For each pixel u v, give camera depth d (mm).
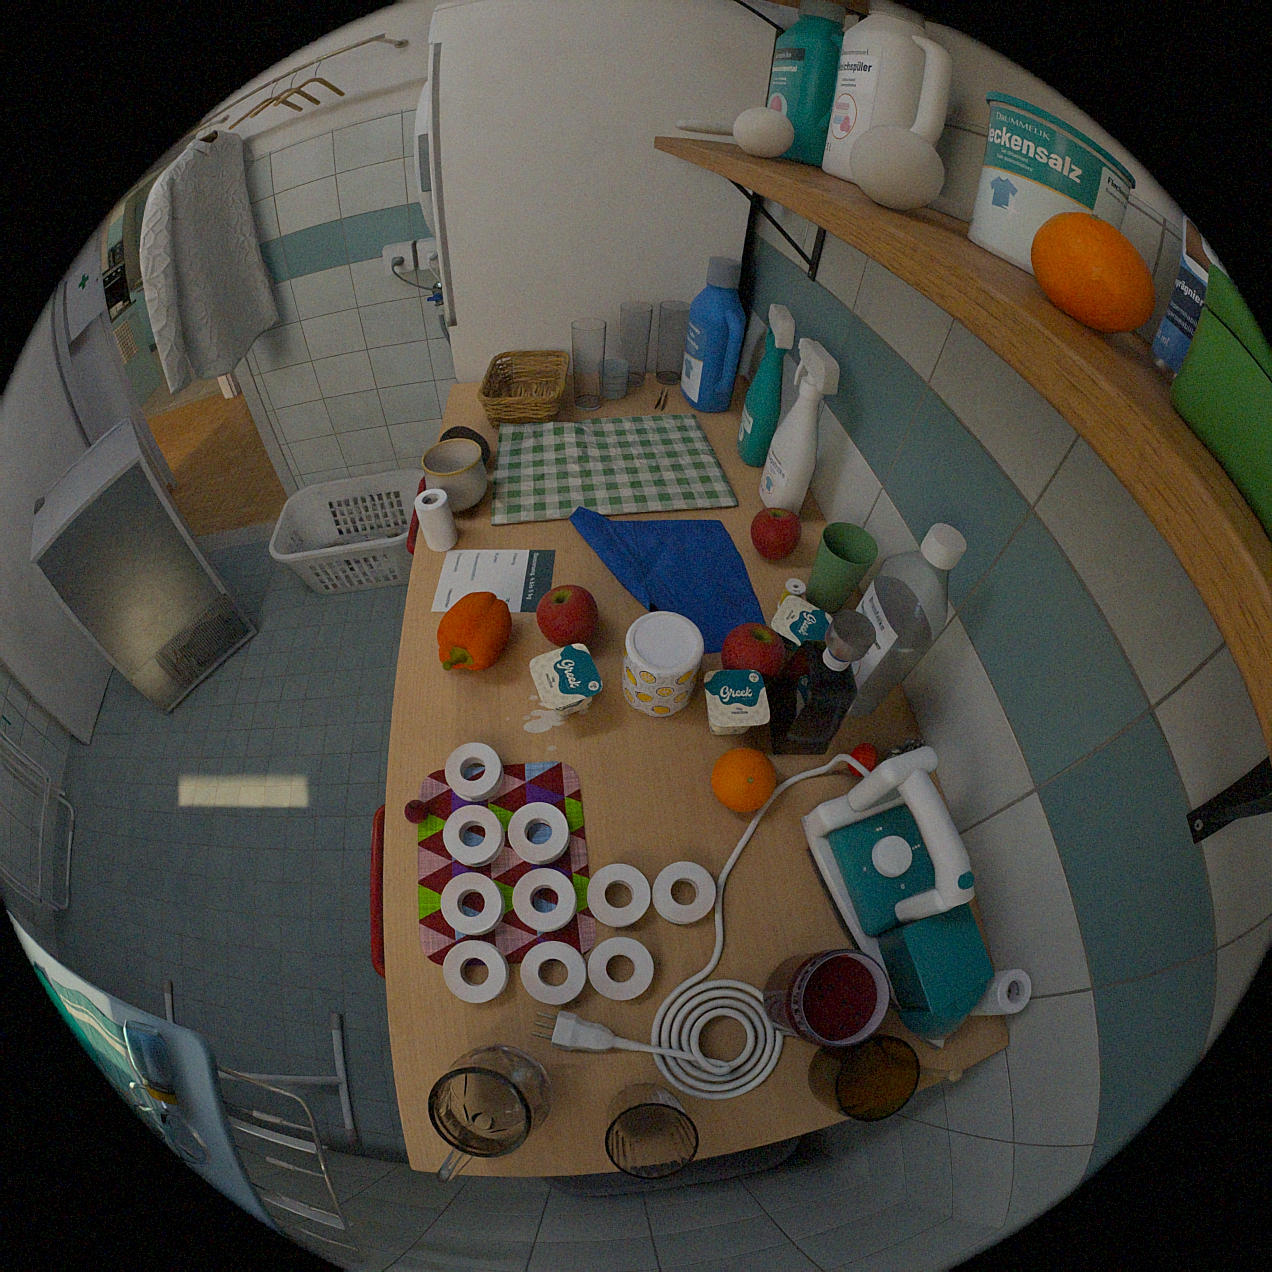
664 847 494
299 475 1703
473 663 557
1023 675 414
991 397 403
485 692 575
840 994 354
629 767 539
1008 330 138
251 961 1056
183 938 1035
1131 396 103
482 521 724
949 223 271
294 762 1411
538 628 627
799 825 513
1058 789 369
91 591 977
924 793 384
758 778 484
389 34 510
